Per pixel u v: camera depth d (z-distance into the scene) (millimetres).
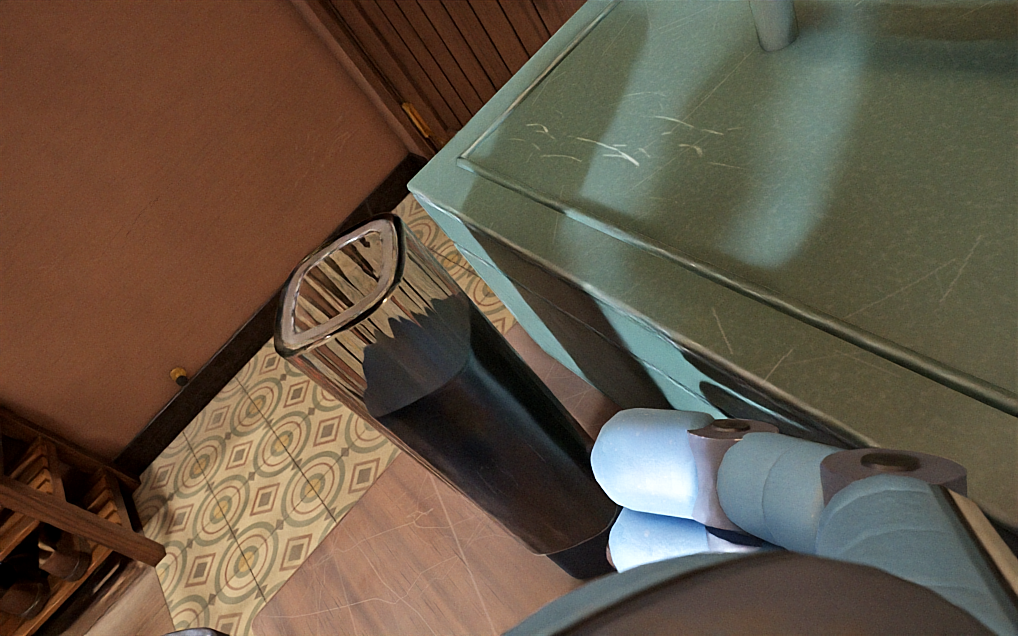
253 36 1672
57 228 1589
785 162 129
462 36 1214
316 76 1788
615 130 162
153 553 1615
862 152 121
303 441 1621
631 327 134
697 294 122
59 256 1611
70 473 1804
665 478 92
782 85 142
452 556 224
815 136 129
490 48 1179
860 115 127
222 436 1805
